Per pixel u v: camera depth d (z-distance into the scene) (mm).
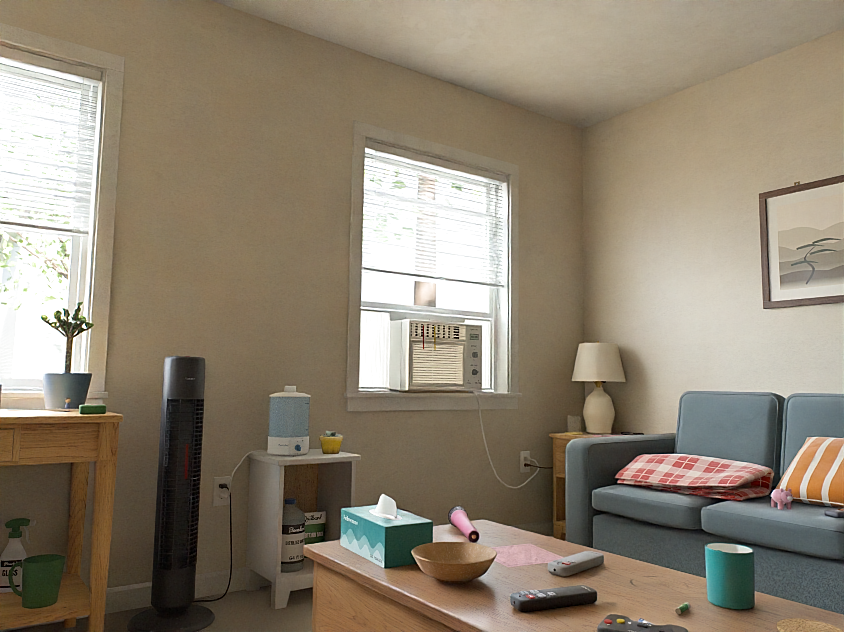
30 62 2428
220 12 2863
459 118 3614
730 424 2995
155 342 2607
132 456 2528
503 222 3794
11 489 2294
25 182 2407
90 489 2436
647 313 3719
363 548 1468
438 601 1180
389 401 3202
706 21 2951
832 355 2932
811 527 2122
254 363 2836
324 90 3135
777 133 3199
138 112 2633
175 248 2679
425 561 1264
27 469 2326
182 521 2356
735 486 2439
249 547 2729
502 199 3815
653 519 2579
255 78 2935
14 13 2406
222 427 2736
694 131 3562
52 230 2445
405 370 3240
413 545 1420
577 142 4171
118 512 2485
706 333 3423
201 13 2813
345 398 3079
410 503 3246
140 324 2579
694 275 3502
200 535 2653
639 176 3828
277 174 2963
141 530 2527
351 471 2728
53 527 2359
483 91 3690
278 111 2988
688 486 2587
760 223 3213
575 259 4079
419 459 3296
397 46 3209
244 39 2918
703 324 3440
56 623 2323
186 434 2347
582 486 2893
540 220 3925
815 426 2703
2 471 2283
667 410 3574
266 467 2648
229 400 2761
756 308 3222
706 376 3406
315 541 2794
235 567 2725
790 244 3101
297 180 3018
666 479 2676
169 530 2302
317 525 2815
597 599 1203
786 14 2887
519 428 3704
